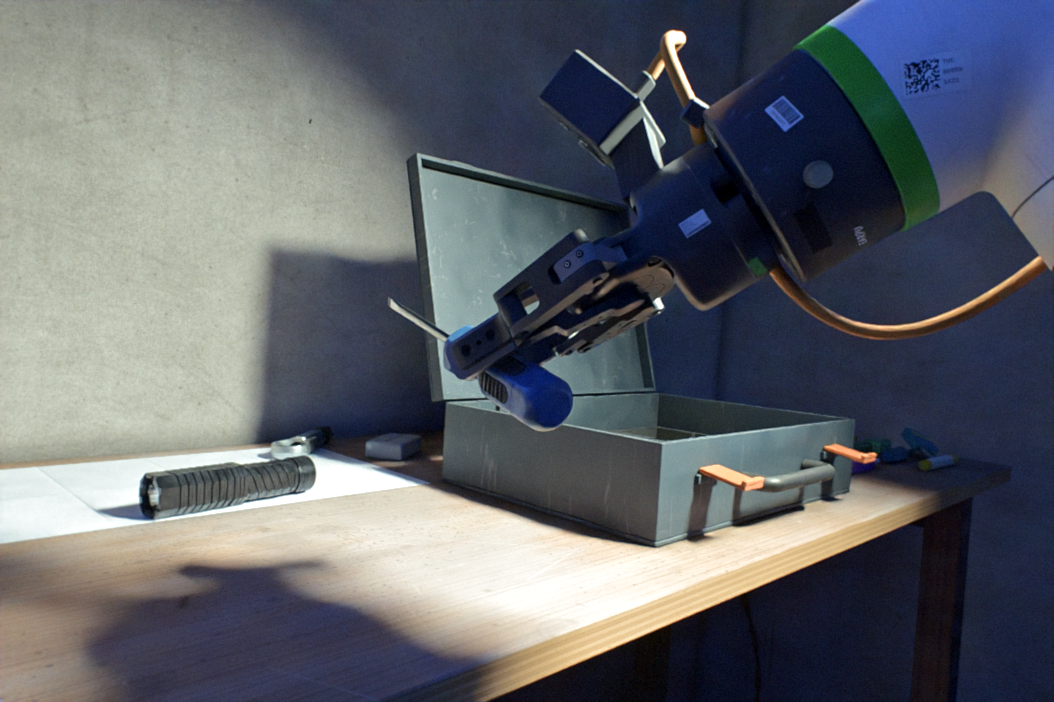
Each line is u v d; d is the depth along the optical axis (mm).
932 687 1063
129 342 793
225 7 839
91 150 756
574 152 1257
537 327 366
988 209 1273
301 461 656
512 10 1137
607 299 381
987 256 1273
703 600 499
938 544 1059
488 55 1111
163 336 817
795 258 342
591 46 1266
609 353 967
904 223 349
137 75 782
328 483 708
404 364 1044
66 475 680
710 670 1640
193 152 826
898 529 1367
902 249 1369
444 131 1064
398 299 1029
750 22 1588
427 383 1074
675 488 573
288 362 922
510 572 489
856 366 1424
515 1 1140
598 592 462
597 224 1001
